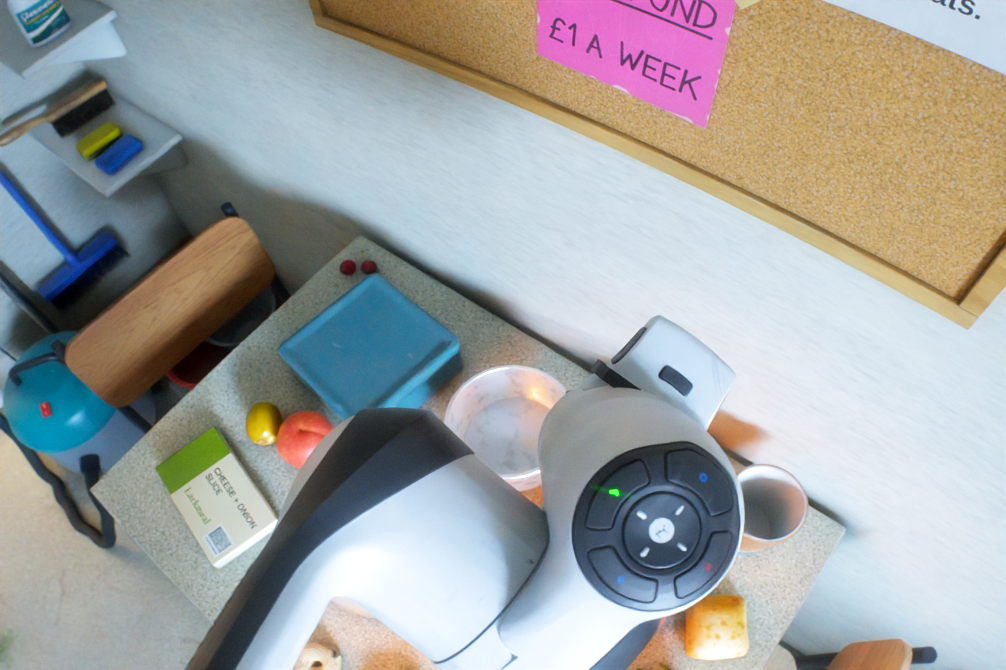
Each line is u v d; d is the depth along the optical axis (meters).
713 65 0.503
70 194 1.808
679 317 0.814
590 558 0.263
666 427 0.285
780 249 0.623
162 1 1.055
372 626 0.863
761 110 0.506
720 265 0.697
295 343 1.013
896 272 0.525
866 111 0.445
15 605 1.609
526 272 0.973
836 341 0.662
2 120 1.529
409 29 0.703
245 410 1.045
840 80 0.441
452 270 1.124
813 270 0.614
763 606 0.838
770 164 0.540
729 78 0.503
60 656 1.535
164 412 1.897
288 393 1.056
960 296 0.501
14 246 1.741
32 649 1.545
